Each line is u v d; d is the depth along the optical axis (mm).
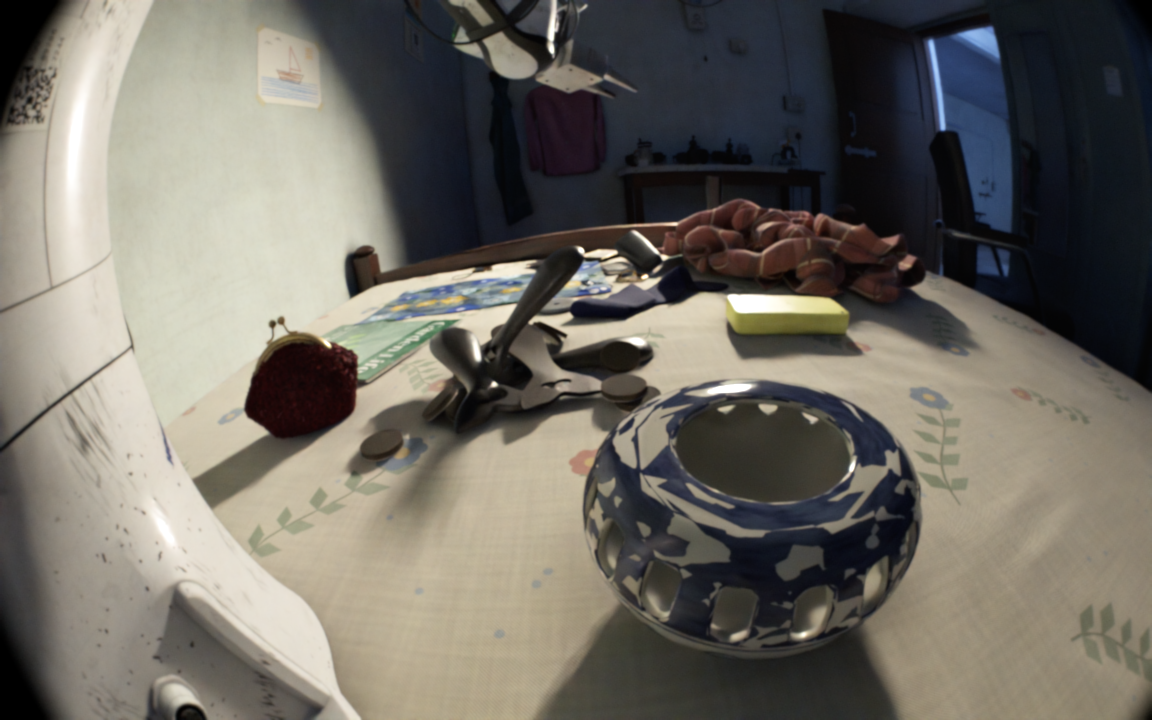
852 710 92
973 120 4907
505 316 576
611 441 151
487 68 2187
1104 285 754
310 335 306
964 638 98
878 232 2493
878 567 120
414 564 182
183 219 434
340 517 210
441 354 358
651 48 2175
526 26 436
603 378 357
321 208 903
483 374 334
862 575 86
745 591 146
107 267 58
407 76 1384
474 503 225
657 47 2172
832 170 2512
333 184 951
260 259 673
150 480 68
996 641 87
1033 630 80
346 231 1042
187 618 58
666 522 109
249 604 89
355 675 119
